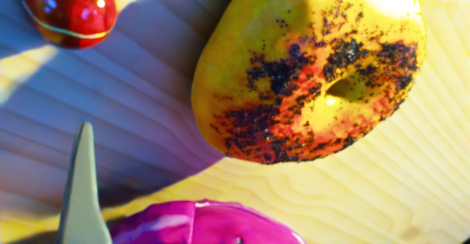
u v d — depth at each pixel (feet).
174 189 1.049
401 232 1.735
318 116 0.860
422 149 1.401
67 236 0.380
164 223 0.843
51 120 0.801
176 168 1.008
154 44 0.789
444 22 1.066
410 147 1.364
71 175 0.426
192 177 1.049
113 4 0.667
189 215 0.872
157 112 0.886
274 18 0.723
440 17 1.049
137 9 0.736
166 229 0.831
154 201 1.047
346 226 1.520
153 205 0.923
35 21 0.648
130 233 0.854
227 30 0.751
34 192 0.888
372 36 0.776
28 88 0.746
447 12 1.048
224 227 0.871
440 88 1.231
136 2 0.728
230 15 0.750
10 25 0.673
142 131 0.901
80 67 0.760
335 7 0.725
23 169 0.843
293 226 1.378
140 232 0.837
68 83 0.769
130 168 0.951
